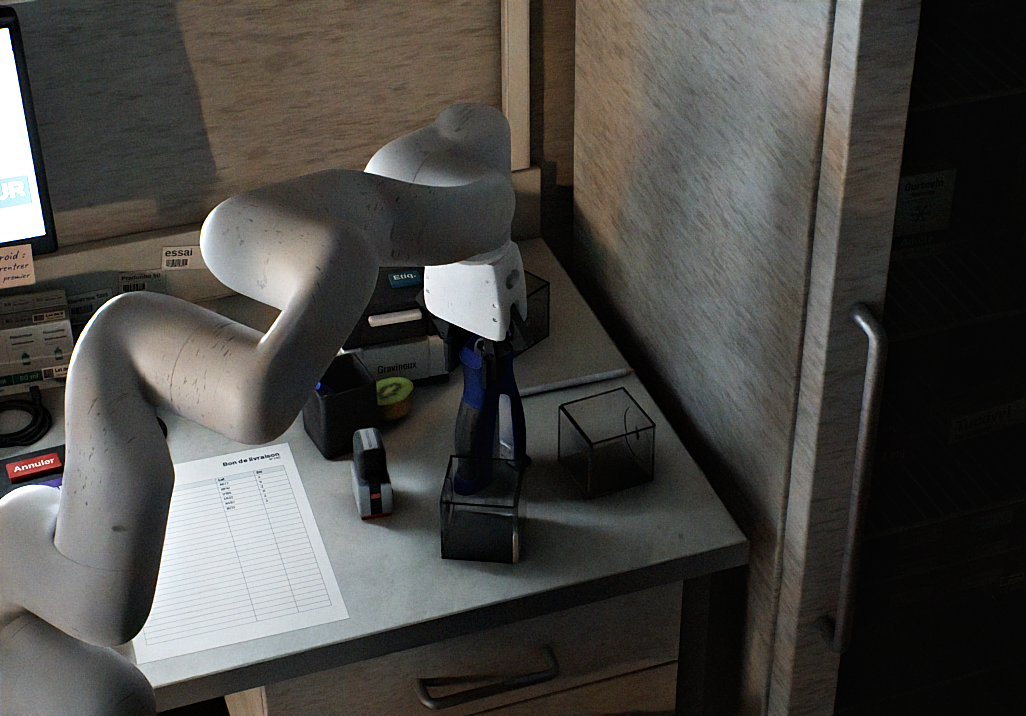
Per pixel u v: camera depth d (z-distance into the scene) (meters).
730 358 2.073
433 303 1.952
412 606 1.932
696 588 2.088
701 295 2.117
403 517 2.044
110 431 1.461
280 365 1.461
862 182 1.742
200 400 1.466
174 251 2.326
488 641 1.991
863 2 1.634
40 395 2.186
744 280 1.994
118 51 2.187
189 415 1.487
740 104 1.914
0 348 2.182
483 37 2.342
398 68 2.325
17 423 2.176
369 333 2.172
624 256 2.332
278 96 2.289
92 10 2.150
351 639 1.894
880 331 1.791
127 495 1.466
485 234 1.724
